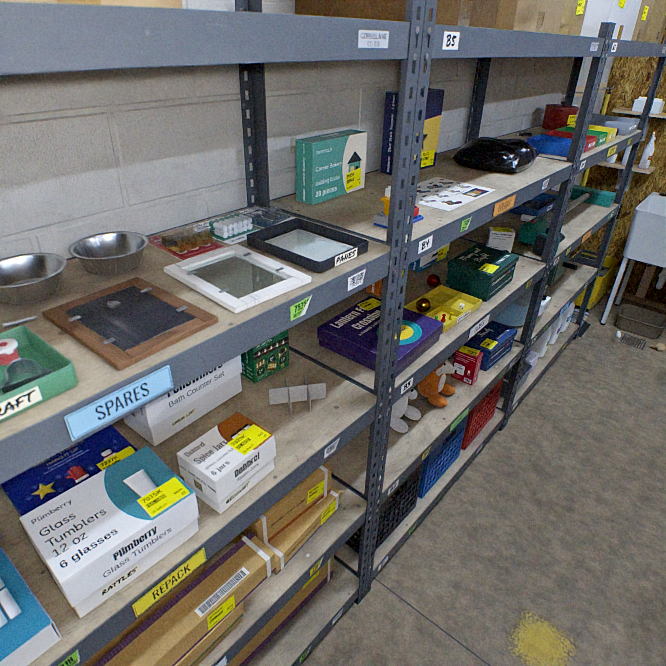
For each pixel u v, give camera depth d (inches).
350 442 68.38
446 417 73.32
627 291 153.69
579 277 117.59
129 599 32.13
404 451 67.16
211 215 48.79
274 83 48.76
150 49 20.28
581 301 142.17
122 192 41.05
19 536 35.81
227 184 49.09
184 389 44.43
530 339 91.48
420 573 73.63
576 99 120.32
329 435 45.95
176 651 39.80
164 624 40.64
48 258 34.92
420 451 67.23
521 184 61.62
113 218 41.14
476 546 77.77
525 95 95.98
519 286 74.16
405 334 56.78
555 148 77.39
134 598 32.13
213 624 42.73
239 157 48.82
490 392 97.07
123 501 33.62
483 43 40.60
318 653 63.59
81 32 18.10
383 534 72.46
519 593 71.17
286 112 51.34
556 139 82.03
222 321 30.87
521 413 105.70
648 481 89.92
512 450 96.16
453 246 87.61
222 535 37.33
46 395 23.71
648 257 124.48
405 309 61.89
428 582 72.42
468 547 77.59
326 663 62.57
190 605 42.10
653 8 83.24
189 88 42.07
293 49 25.94
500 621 67.63
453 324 63.28
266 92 48.61
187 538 36.02
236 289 34.68
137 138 40.18
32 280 34.98
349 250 38.96
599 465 93.17
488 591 71.37
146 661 38.12
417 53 34.07
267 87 48.29
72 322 29.52
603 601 70.24
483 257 72.47
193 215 47.19
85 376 25.68
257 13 23.50
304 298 34.53
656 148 134.09
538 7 48.69
